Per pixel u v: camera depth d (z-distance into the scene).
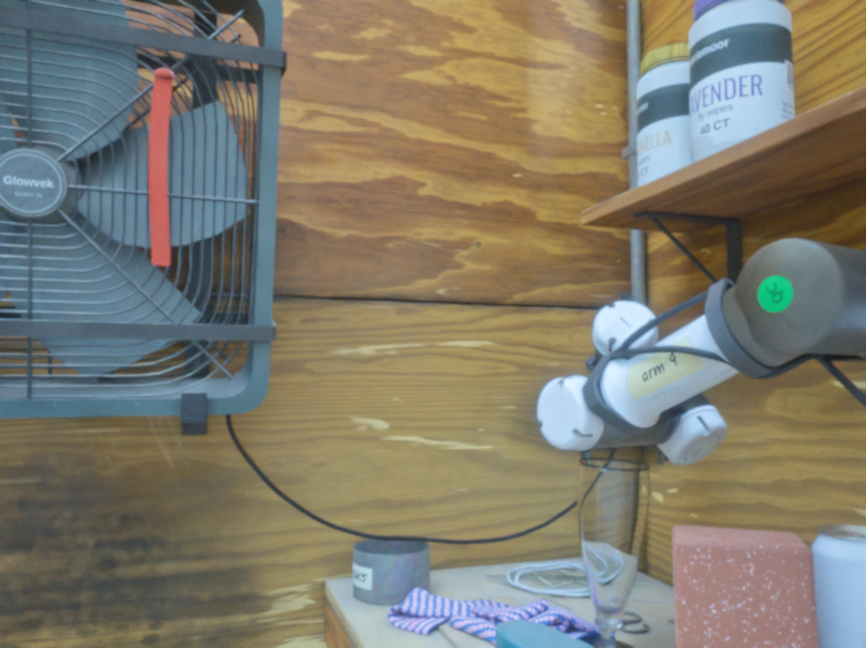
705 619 0.543
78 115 0.801
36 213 0.760
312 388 1.040
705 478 0.938
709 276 0.879
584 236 1.209
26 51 0.791
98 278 0.836
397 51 1.128
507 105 1.183
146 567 0.951
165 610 0.953
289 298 1.041
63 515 0.926
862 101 0.537
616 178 1.239
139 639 0.942
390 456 1.069
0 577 0.899
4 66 0.791
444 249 1.125
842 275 0.437
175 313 0.875
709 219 0.876
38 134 0.804
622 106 1.255
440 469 1.092
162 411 0.826
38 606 0.908
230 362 1.007
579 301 1.195
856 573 0.551
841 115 0.554
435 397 1.099
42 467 0.923
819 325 0.442
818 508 0.768
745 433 0.871
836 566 0.561
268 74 0.816
